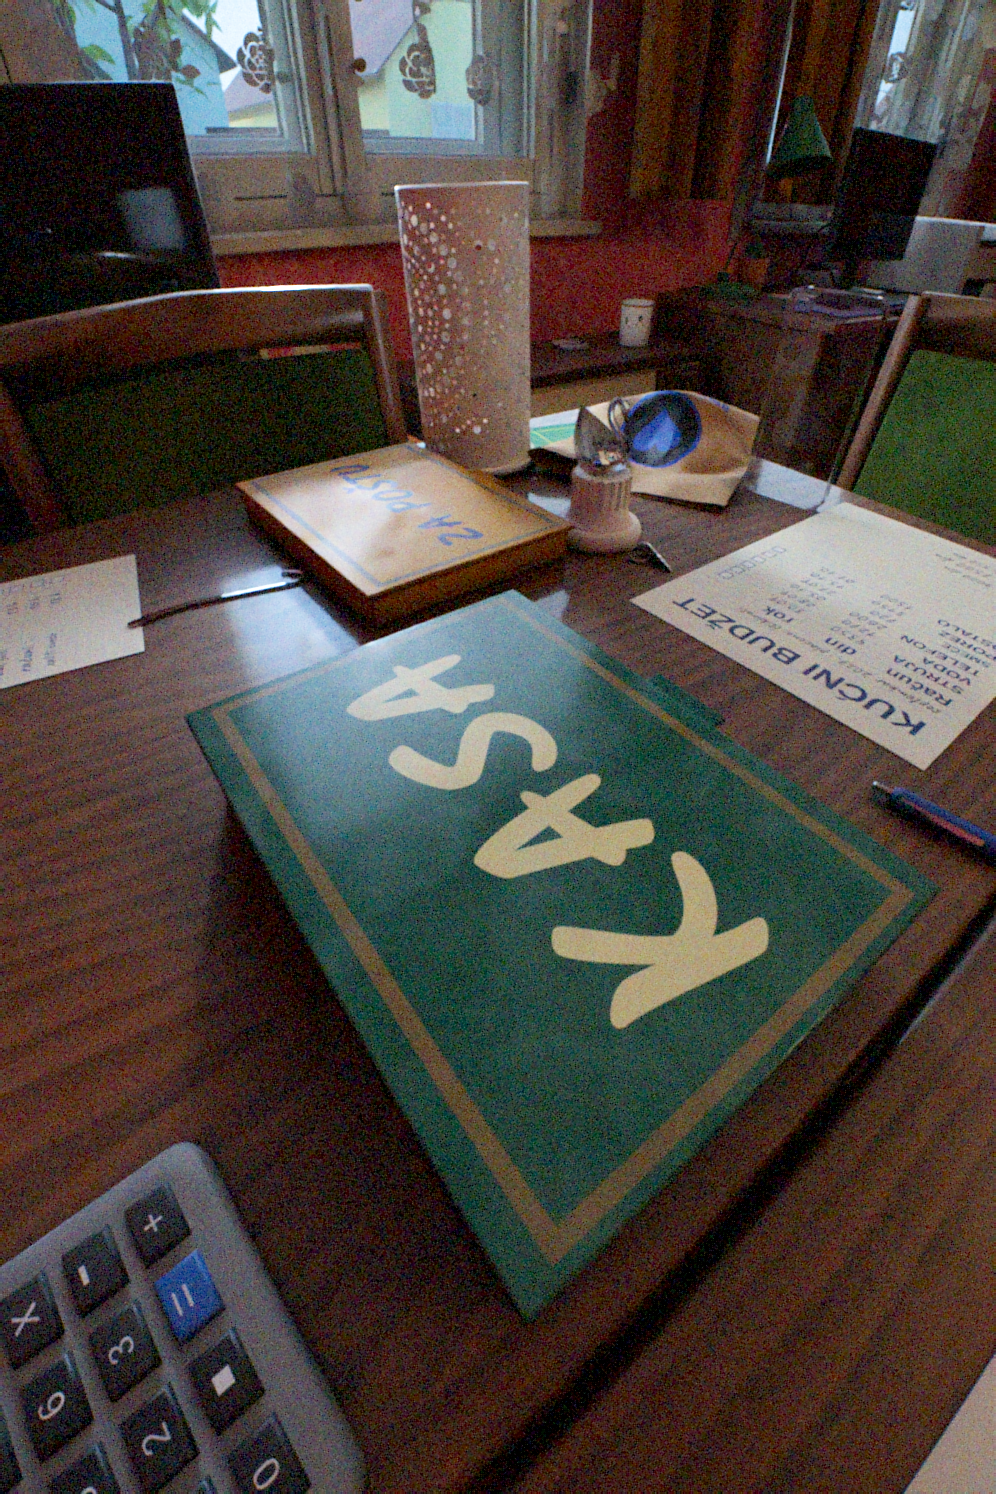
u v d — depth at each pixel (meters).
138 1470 0.125
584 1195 0.139
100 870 0.260
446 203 0.432
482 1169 0.143
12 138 0.633
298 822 0.218
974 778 0.306
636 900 0.196
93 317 0.505
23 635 0.388
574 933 0.188
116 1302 0.149
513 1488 0.137
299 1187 0.180
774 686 0.357
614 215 1.503
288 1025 0.215
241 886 0.256
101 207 0.716
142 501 0.592
